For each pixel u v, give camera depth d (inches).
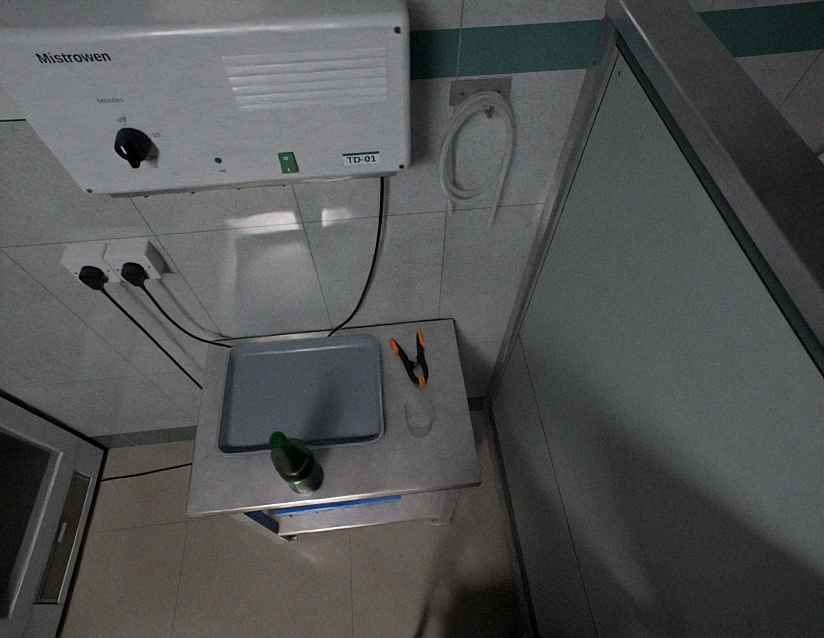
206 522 70.85
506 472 66.77
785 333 17.71
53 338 49.23
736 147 19.20
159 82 21.50
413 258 44.72
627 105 26.92
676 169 23.11
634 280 27.95
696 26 24.11
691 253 22.57
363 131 24.80
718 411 21.74
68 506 66.59
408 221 40.50
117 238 38.44
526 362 51.97
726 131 19.73
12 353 50.72
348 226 40.22
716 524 22.67
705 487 23.20
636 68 25.66
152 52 20.41
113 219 36.73
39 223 36.30
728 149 19.13
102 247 38.40
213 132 23.89
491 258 45.99
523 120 33.25
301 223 39.31
